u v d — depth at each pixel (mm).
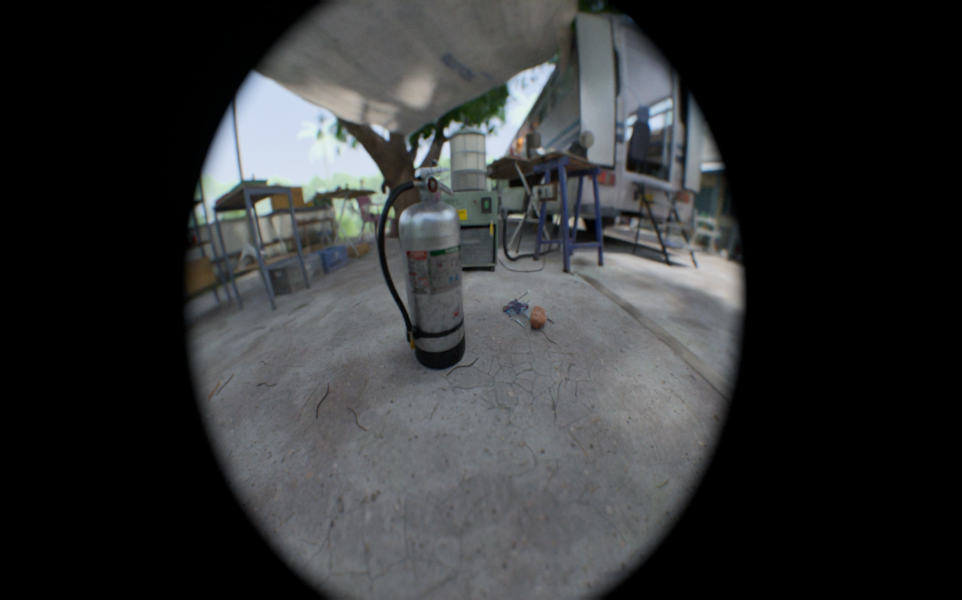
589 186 1986
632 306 775
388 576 159
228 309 1020
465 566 177
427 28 1064
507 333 691
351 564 162
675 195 1834
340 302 1021
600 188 1977
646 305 786
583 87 1535
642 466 239
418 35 1124
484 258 1346
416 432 373
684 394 329
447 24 1056
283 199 1835
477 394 461
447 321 498
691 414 278
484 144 1171
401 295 1064
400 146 3733
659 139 2162
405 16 918
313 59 1093
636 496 202
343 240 5529
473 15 1023
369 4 732
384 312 885
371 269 1664
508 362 557
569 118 2041
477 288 1099
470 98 2330
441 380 508
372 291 1150
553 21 1219
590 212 2022
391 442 349
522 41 1453
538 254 1590
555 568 159
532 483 271
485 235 1285
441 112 2617
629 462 254
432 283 451
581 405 393
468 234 1289
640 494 202
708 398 288
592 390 424
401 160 3757
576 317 752
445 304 480
